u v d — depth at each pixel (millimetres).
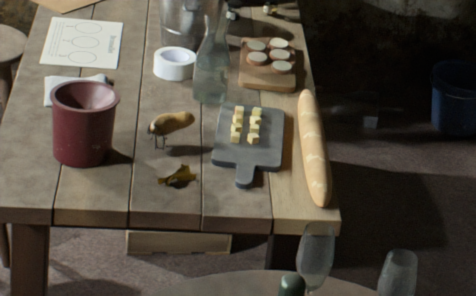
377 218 3918
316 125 2779
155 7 3375
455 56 4769
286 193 2569
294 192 2579
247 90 2995
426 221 3958
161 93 2893
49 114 2696
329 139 4366
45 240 2501
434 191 4154
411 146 4434
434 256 3769
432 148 4451
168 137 2700
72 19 3190
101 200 2410
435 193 4143
